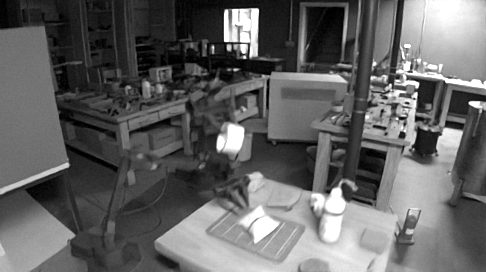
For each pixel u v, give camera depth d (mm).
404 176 3206
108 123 2799
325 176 2284
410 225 2105
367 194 2230
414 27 5166
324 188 2347
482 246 2038
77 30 4925
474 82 4755
